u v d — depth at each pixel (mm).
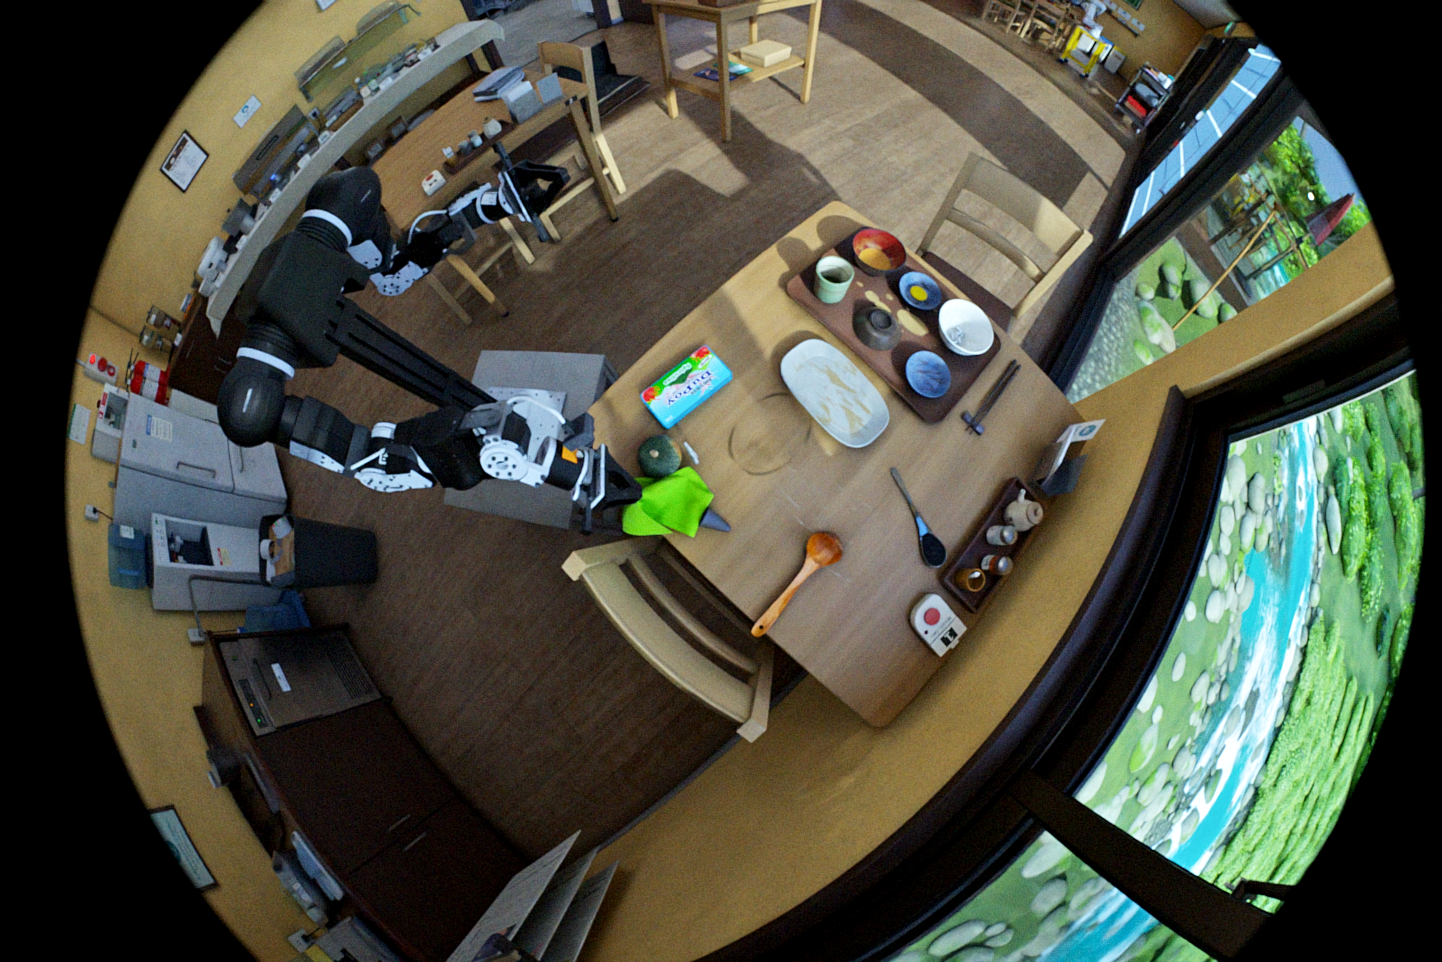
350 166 1465
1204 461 412
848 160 1682
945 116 1795
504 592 1362
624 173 1670
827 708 953
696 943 423
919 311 742
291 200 1000
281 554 891
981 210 1645
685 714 1299
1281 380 242
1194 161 687
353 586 1351
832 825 538
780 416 713
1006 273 1579
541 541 1392
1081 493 666
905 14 2186
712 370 707
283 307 244
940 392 695
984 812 365
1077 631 428
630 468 699
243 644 654
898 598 664
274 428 273
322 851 413
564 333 1520
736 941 370
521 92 781
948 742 508
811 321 742
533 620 1347
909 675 642
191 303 722
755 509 688
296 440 300
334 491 1422
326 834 486
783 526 684
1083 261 1617
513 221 1635
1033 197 752
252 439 241
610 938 546
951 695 599
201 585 673
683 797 1131
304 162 913
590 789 1243
